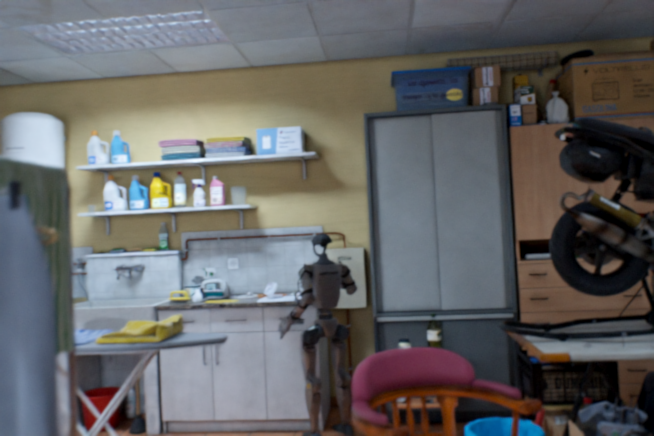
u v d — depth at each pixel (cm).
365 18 367.8
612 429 242.4
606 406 253.8
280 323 388.4
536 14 374.6
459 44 429.0
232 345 398.8
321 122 455.5
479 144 402.7
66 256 167.8
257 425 400.5
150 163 442.7
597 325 317.7
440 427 390.7
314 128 456.0
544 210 395.7
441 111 405.6
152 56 424.1
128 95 472.4
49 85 479.6
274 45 412.1
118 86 473.5
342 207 452.0
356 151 452.1
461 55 445.8
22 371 125.1
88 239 472.5
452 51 446.6
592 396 273.5
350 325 445.9
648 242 284.3
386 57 451.7
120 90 473.2
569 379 276.6
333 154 453.9
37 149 435.5
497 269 399.2
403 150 409.9
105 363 457.7
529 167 397.5
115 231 470.4
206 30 386.9
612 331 271.8
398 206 409.2
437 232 405.9
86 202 473.6
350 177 452.0
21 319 125.8
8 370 128.4
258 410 395.7
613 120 392.7
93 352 255.8
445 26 389.5
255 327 397.5
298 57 442.7
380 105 451.2
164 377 403.1
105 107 474.1
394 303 407.6
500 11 366.4
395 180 409.9
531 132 398.0
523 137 398.4
